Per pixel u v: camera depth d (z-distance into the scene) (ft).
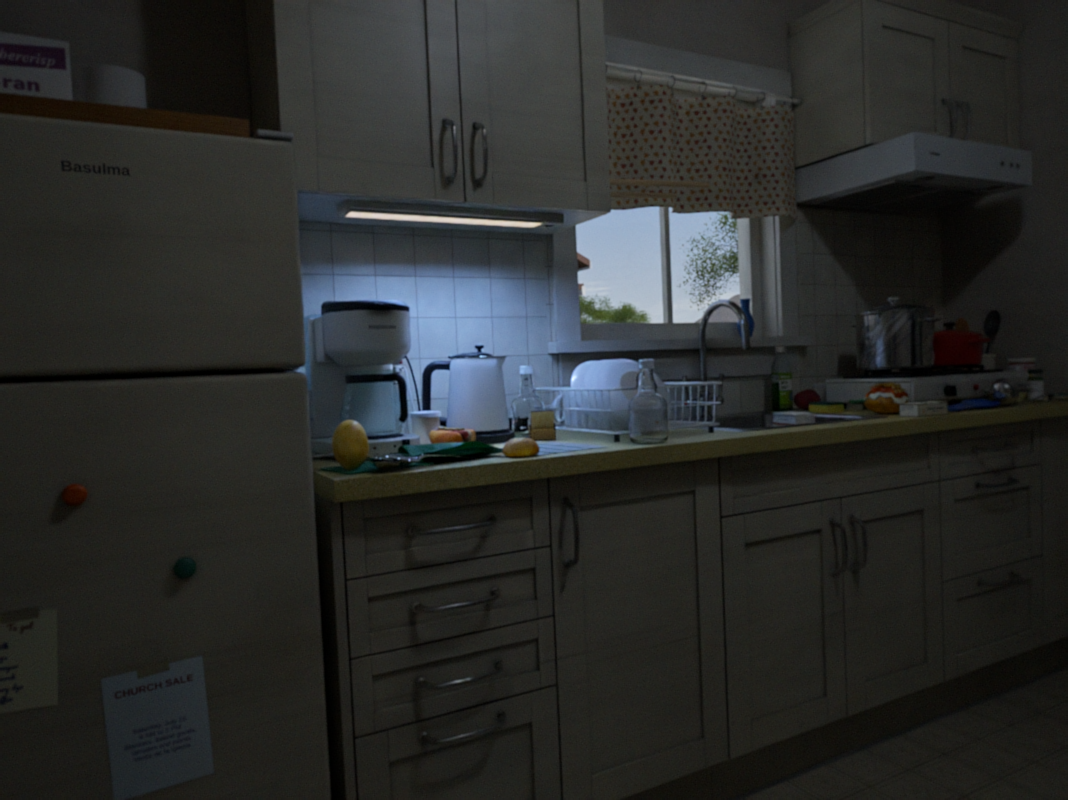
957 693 7.633
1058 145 8.760
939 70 8.367
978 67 8.737
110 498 3.776
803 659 6.343
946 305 10.043
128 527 3.815
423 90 5.613
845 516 6.520
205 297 3.967
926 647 7.070
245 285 4.058
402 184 5.522
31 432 3.618
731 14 8.338
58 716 3.686
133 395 3.817
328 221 6.229
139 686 3.846
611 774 5.421
